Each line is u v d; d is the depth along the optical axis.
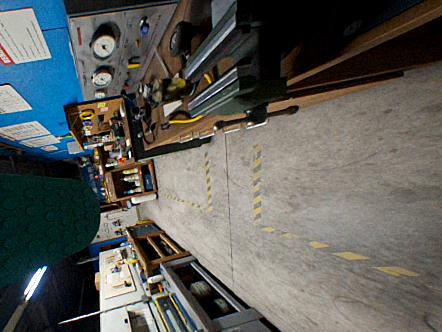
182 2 0.409
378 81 0.437
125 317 1.941
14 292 1.884
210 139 1.333
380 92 0.533
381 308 0.638
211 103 0.242
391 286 0.602
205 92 0.245
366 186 0.606
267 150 0.919
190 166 1.704
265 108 0.242
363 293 0.677
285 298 1.015
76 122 1.498
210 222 1.588
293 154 0.804
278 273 1.022
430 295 0.529
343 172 0.654
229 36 0.190
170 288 1.859
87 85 0.708
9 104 0.975
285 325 1.057
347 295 0.727
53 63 0.721
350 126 0.610
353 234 0.666
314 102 0.563
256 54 0.220
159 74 0.601
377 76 0.437
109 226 5.019
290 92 0.405
